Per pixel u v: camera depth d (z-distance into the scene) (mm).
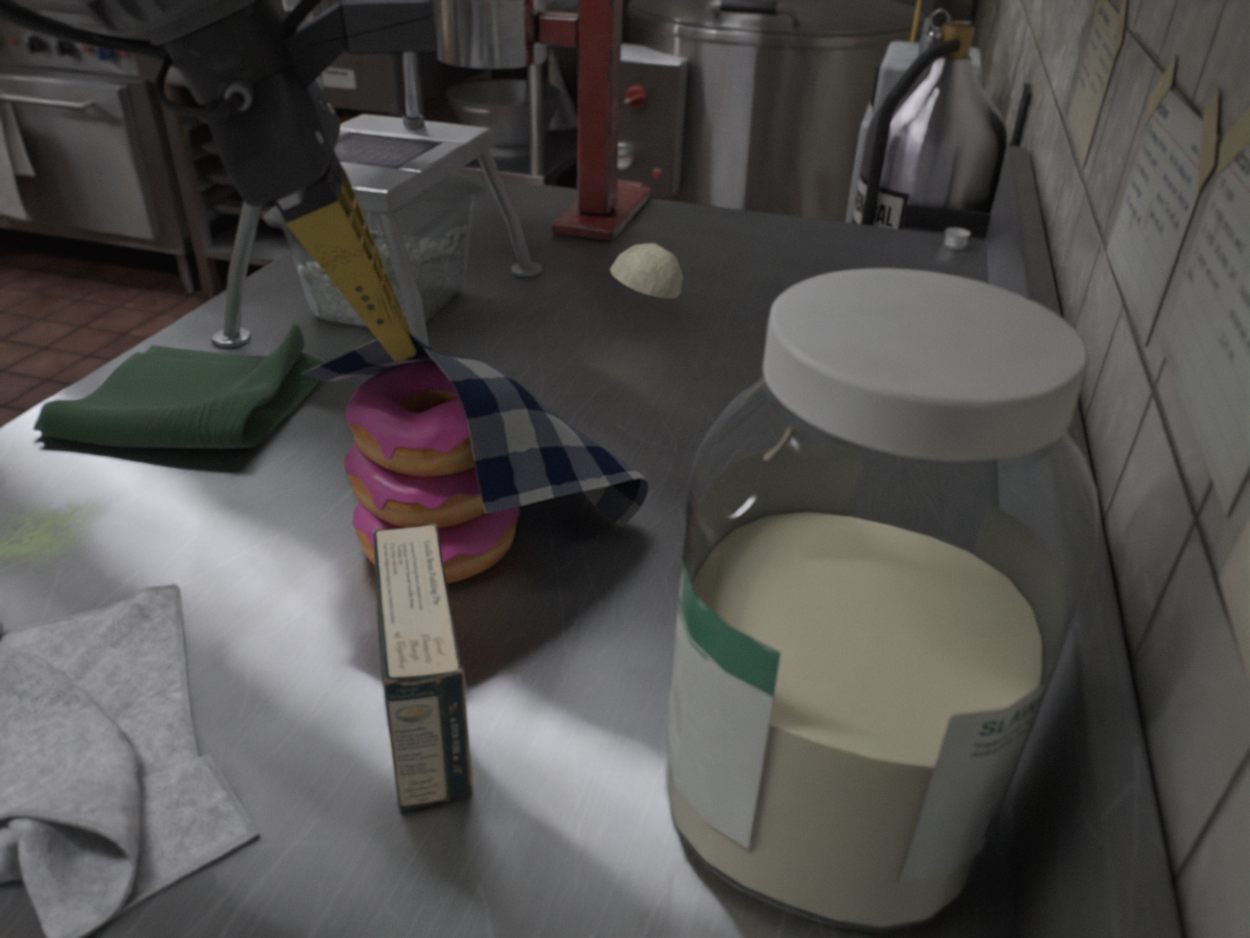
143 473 693
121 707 509
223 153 444
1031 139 1096
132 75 2698
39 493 670
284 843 447
